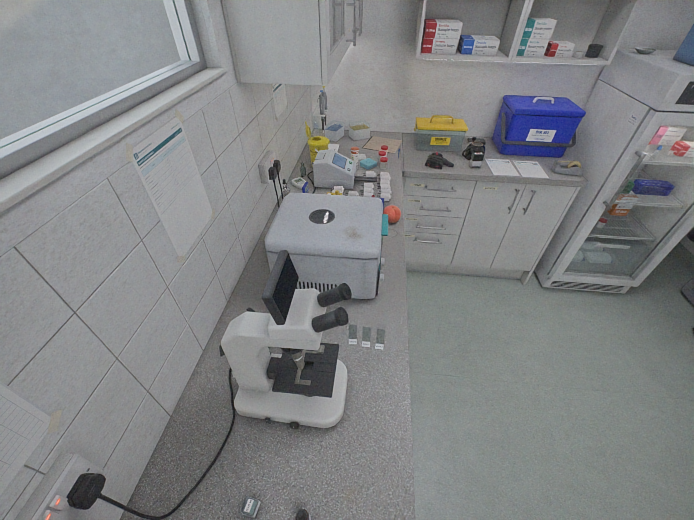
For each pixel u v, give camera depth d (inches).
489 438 65.24
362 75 82.66
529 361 78.11
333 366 31.20
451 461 62.14
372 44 77.90
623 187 67.78
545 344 81.69
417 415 68.44
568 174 73.60
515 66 77.91
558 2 68.32
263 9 36.99
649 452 63.64
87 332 22.71
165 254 30.64
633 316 88.57
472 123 87.81
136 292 27.20
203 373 36.94
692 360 78.76
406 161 77.68
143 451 29.69
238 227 46.73
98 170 22.56
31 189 17.84
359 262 39.71
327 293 25.28
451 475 60.42
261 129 52.70
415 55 71.57
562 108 73.71
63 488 20.30
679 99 58.08
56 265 20.09
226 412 33.75
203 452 30.96
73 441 22.28
